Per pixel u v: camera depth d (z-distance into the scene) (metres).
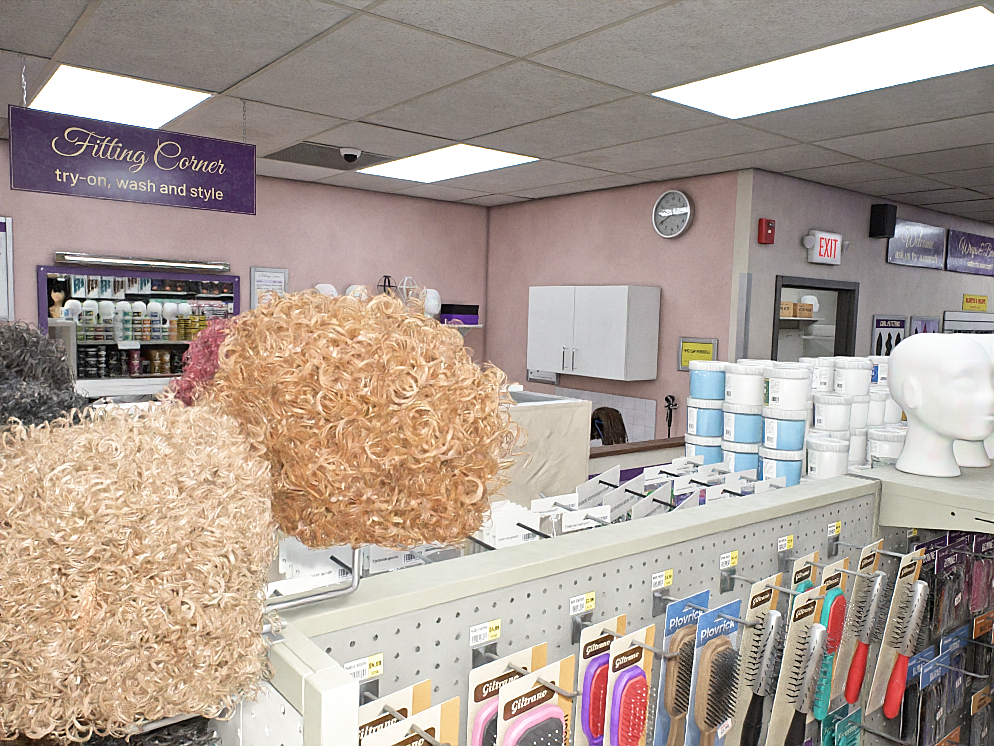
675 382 4.901
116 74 2.968
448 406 0.491
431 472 0.494
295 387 0.464
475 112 3.378
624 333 4.815
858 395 1.955
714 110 3.229
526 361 6.048
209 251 5.002
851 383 1.952
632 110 3.262
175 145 3.115
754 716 1.110
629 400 5.198
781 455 1.590
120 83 3.100
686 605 1.015
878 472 1.496
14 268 4.350
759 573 1.198
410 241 5.934
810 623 1.062
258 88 3.105
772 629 1.062
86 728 0.383
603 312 4.952
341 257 5.585
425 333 0.545
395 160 4.507
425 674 0.814
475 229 6.308
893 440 1.879
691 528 1.076
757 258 4.522
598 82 2.873
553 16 2.255
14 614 0.361
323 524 0.494
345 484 0.461
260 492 0.429
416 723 0.696
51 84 3.151
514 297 6.142
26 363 0.838
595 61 2.645
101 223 4.601
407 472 0.494
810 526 1.283
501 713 0.762
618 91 2.995
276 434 0.476
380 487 0.492
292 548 0.997
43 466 0.388
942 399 1.418
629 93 3.018
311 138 4.021
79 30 2.499
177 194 3.135
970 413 1.404
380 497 0.481
